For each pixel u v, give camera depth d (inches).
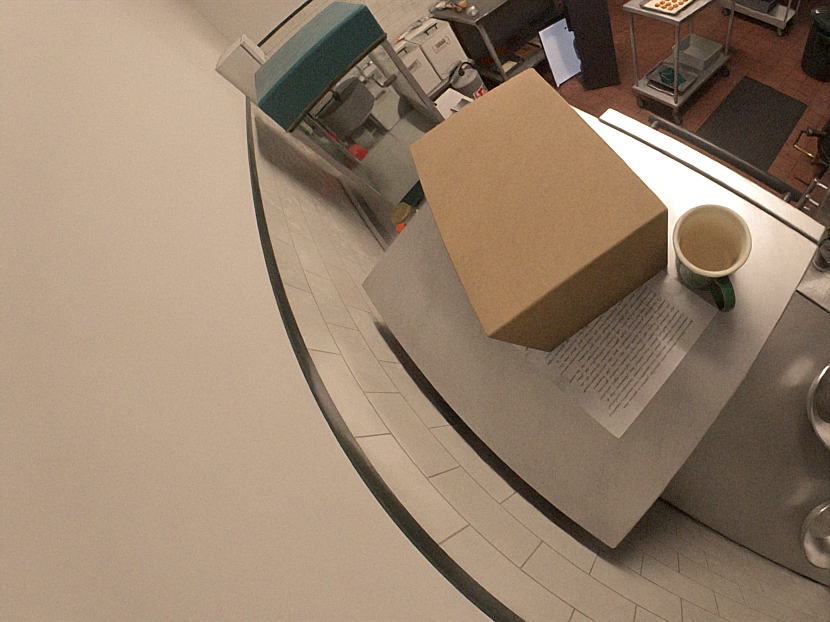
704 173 19.59
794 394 31.17
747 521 26.59
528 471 13.71
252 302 8.89
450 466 13.08
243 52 19.45
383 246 35.20
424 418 15.03
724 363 15.39
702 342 15.81
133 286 3.45
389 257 18.29
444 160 12.85
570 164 12.27
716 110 91.08
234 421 4.77
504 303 10.37
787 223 18.24
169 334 4.07
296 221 18.51
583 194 11.73
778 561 24.49
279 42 39.15
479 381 15.39
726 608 13.54
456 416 18.03
